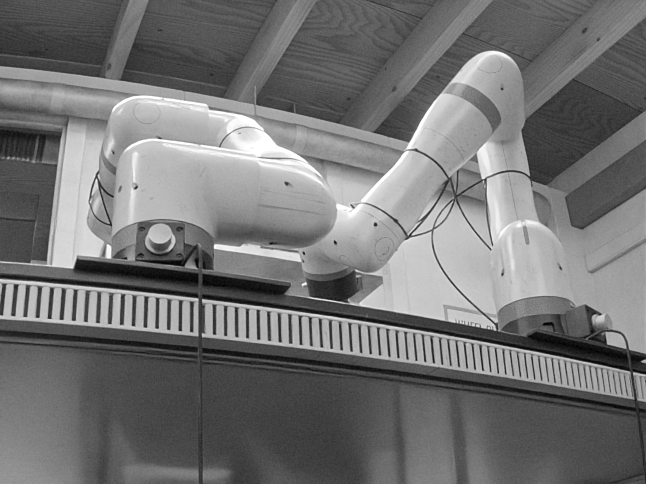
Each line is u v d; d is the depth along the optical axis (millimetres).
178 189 905
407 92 2989
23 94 2504
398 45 2919
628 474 1720
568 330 1100
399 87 2956
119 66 2768
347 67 3078
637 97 3122
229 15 2731
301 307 893
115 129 1235
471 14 2480
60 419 1160
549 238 1142
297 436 1310
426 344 898
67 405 1091
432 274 3234
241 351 835
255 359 854
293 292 2725
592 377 1003
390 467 1575
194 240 905
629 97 3131
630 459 1554
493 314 3320
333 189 3113
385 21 2770
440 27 2614
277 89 3234
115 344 795
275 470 1573
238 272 2554
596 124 3382
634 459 1555
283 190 964
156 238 817
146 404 1104
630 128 3328
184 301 790
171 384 1020
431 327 959
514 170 1378
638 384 1039
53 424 1185
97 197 1542
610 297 3537
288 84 3199
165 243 820
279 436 1307
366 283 2659
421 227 3270
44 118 2710
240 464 1509
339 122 3478
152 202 896
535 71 2941
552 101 3236
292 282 2643
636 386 1041
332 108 3383
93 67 2981
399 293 3142
